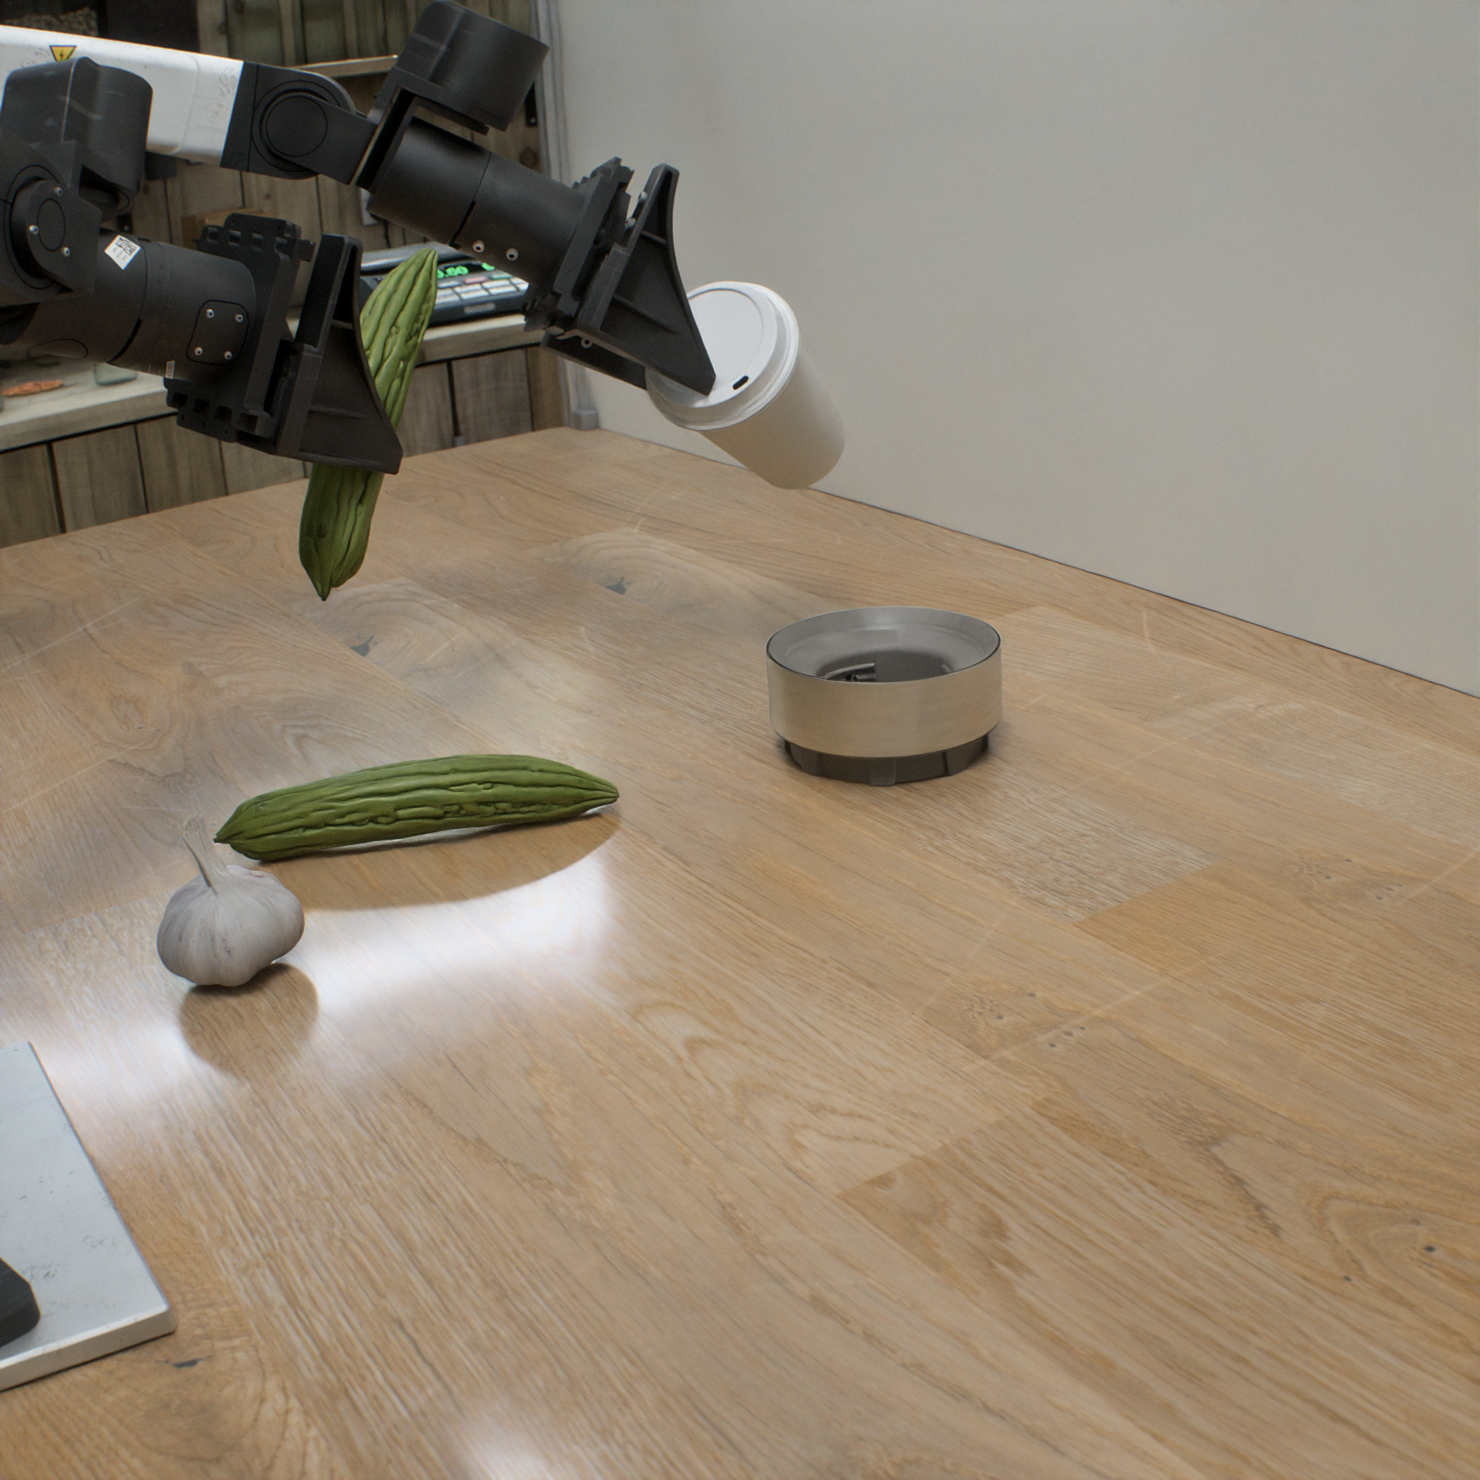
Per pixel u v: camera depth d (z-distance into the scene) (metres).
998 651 0.896
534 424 2.656
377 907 0.798
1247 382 1.035
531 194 0.910
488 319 2.641
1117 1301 0.519
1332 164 0.932
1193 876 0.776
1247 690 0.981
